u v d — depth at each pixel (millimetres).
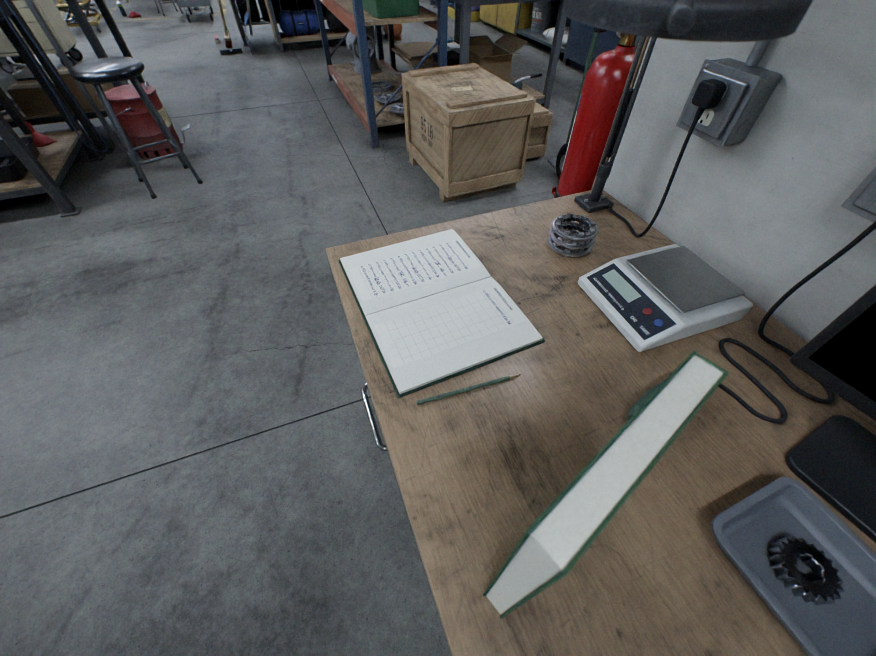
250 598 1010
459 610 386
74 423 1344
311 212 2262
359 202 2340
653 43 674
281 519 1139
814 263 604
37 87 2569
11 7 2135
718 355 606
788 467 486
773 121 604
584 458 492
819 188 573
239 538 1104
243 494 1186
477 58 2990
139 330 1635
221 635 959
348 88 3343
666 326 595
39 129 3053
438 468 482
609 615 384
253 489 1197
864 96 503
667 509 451
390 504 1169
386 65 3819
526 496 460
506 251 783
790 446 505
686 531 436
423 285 697
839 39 510
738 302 621
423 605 1002
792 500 448
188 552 1080
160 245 2038
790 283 644
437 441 507
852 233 552
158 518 1139
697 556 419
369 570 1053
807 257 611
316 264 1939
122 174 2561
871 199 479
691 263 673
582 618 382
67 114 2478
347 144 2896
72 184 2468
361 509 1159
